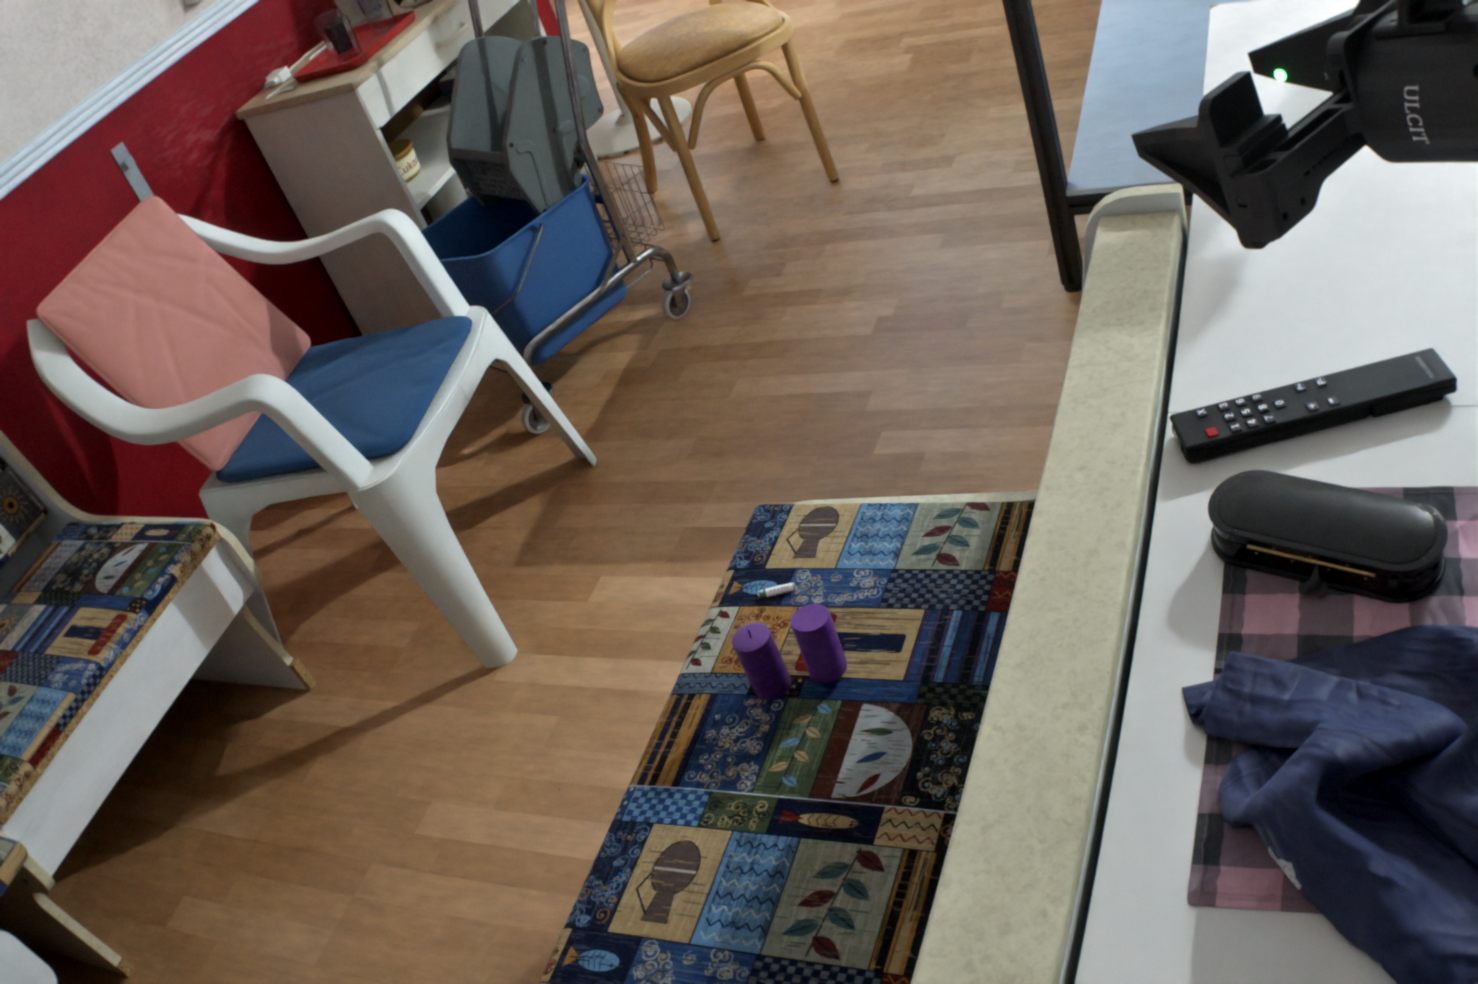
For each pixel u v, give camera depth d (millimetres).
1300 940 664
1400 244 1087
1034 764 785
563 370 2982
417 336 2356
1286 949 663
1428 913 635
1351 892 648
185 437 2021
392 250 3070
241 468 2202
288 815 2157
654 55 3025
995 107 3336
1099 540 909
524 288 2691
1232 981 660
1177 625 856
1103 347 1072
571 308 2768
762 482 2437
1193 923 694
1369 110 432
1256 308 1082
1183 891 710
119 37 2605
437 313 3173
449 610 2207
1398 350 986
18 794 1737
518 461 2753
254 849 2120
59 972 2034
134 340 2155
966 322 2625
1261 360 1030
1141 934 699
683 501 2469
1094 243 1197
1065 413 1024
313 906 1984
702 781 1337
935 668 1353
